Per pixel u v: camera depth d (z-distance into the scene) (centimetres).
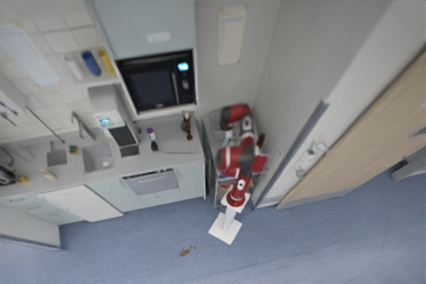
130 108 157.2
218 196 224.7
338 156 147.3
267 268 243.0
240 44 130.8
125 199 211.3
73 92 136.1
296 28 106.6
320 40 93.1
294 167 158.6
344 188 231.5
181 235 248.6
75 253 240.5
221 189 207.0
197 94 125.3
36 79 123.8
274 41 128.5
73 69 111.6
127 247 243.7
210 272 240.2
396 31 72.2
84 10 99.9
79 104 145.0
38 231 205.1
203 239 248.3
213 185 227.1
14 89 122.7
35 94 131.9
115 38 88.2
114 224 249.2
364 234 255.3
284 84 128.4
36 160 165.7
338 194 251.0
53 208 195.9
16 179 159.3
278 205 245.0
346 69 83.5
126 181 178.6
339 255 248.7
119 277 236.1
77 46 112.7
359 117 116.6
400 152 166.1
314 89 103.8
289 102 127.5
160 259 241.8
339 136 131.6
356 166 174.2
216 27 119.0
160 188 204.9
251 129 90.1
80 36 108.9
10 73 117.9
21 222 187.4
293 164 155.8
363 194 266.8
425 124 130.5
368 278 243.8
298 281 240.8
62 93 135.1
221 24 118.1
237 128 162.0
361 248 251.4
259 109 171.9
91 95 127.9
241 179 122.4
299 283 240.3
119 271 237.5
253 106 182.6
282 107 136.6
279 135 149.0
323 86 97.5
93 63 111.3
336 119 113.6
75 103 143.7
